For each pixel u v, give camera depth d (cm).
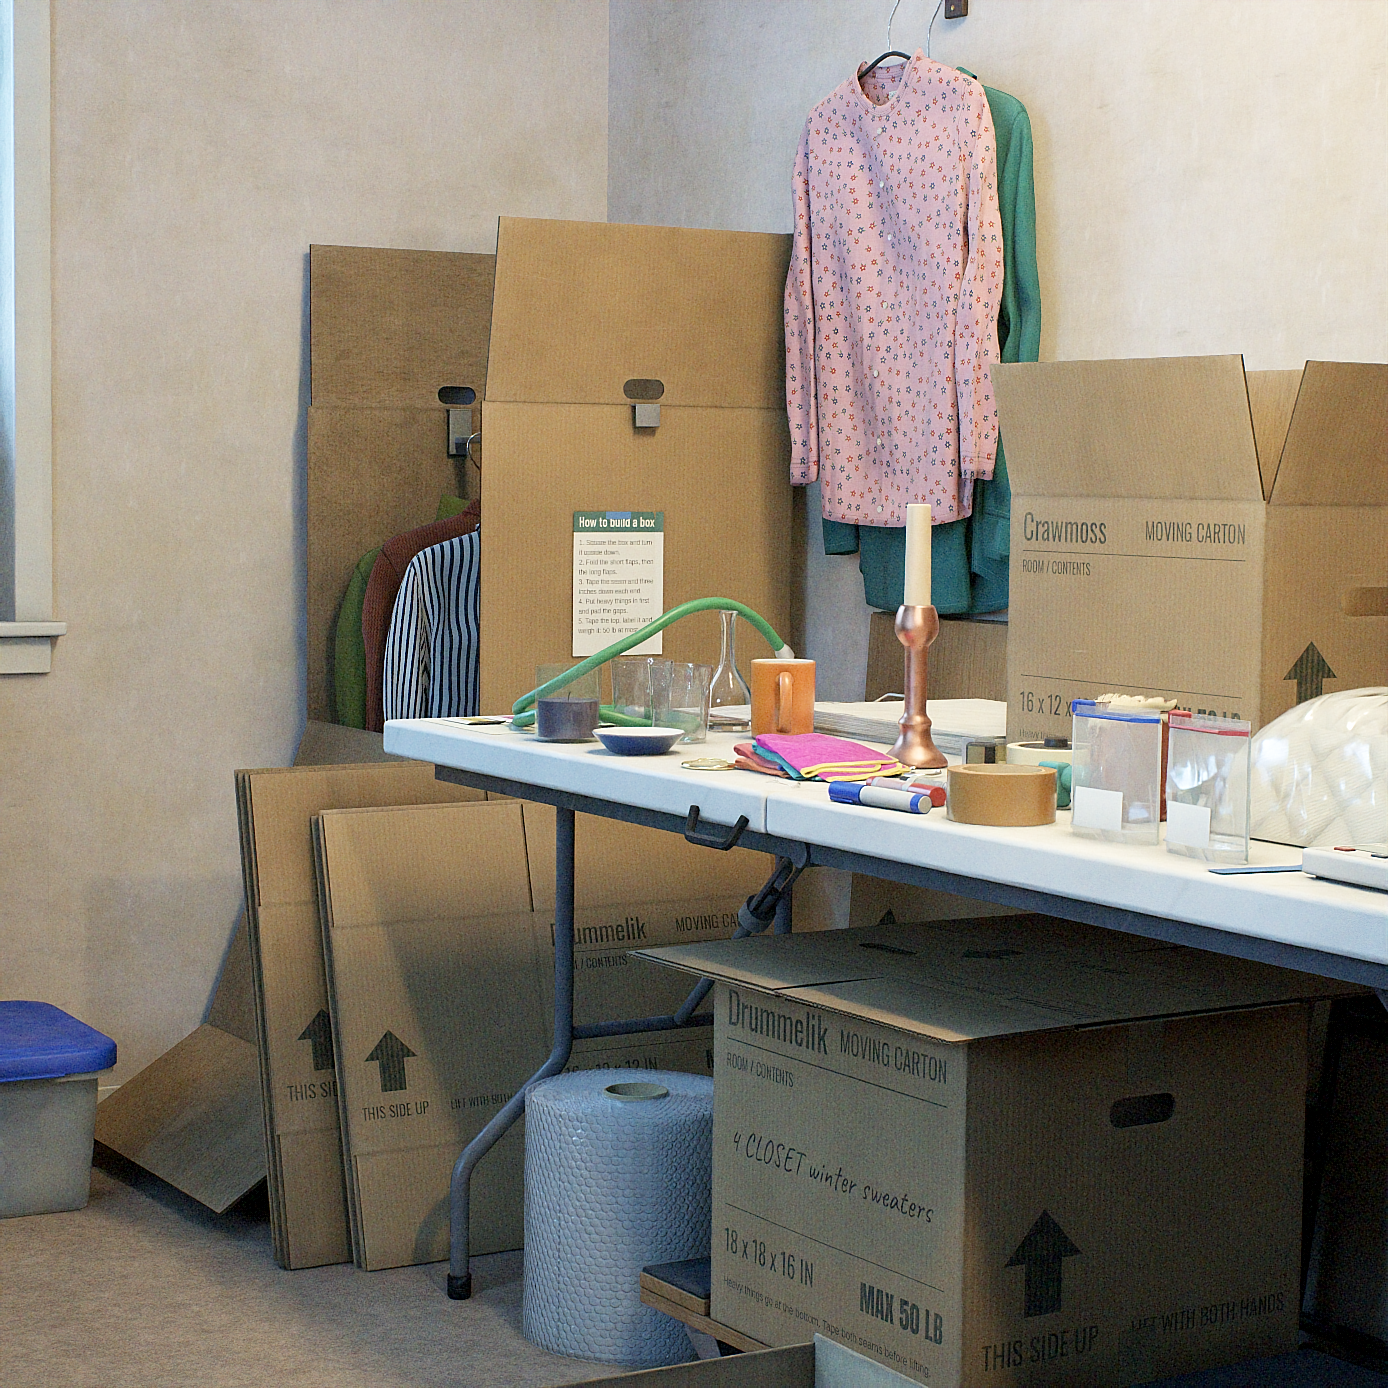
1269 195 351.9
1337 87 341.4
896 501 399.4
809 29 436.8
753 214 451.6
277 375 461.9
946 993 294.6
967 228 385.5
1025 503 318.7
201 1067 442.3
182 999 460.8
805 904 444.4
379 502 466.6
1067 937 331.7
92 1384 333.8
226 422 457.9
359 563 455.5
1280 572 288.5
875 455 403.9
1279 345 351.1
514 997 399.3
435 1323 359.2
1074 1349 290.7
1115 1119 296.2
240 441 459.4
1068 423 309.1
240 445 459.4
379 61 467.3
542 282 409.4
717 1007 318.7
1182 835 247.3
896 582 408.1
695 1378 149.3
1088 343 382.2
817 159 412.1
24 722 444.1
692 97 466.3
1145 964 313.5
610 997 406.9
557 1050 375.1
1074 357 384.8
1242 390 285.1
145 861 455.9
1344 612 319.4
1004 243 384.4
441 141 474.0
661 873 414.8
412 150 471.4
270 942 386.5
